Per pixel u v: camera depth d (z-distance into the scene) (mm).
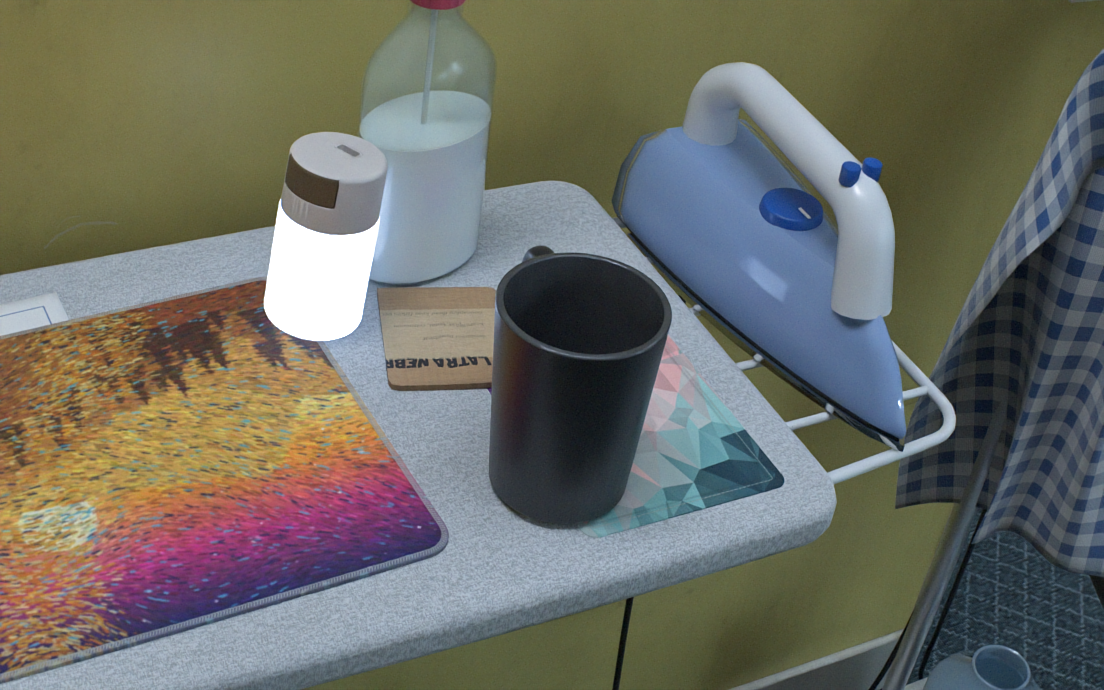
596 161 1159
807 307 945
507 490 815
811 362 949
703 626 1618
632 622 1553
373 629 750
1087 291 1215
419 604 765
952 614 1989
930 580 1497
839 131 1255
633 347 814
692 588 1564
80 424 833
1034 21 1280
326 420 860
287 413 861
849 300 917
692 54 1137
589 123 1134
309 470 827
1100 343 1246
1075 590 2046
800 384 958
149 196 1002
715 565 834
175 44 943
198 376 877
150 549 767
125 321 908
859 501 1606
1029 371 1278
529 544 807
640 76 1128
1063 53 1322
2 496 782
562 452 779
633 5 1085
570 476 790
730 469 869
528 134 1115
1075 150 1126
